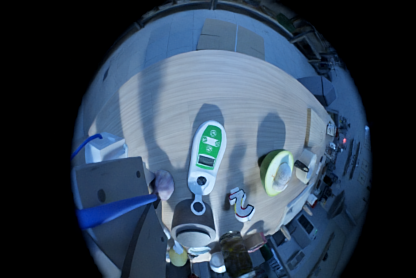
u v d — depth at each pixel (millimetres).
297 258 1038
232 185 205
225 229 275
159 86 94
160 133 127
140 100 90
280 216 386
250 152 185
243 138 169
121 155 94
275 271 4529
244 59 105
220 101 134
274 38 450
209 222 162
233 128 157
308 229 1390
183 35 355
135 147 117
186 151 152
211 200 207
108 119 62
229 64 107
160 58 436
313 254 825
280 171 150
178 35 332
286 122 179
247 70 117
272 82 133
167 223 207
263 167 162
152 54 354
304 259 911
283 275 3383
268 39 484
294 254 1218
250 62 109
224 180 194
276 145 196
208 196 201
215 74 112
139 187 56
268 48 582
